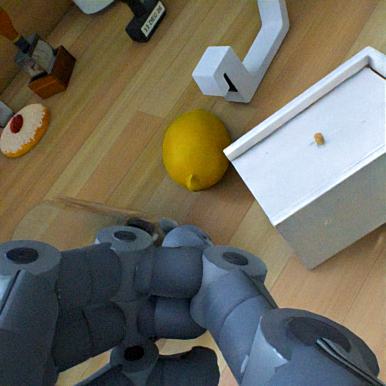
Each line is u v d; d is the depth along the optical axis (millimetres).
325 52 300
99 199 349
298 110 210
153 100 381
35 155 441
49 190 394
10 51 566
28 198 406
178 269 103
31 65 461
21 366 62
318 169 191
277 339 71
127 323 114
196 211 287
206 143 259
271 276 235
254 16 366
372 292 203
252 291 91
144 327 114
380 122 187
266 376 69
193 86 361
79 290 92
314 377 57
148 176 331
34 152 446
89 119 422
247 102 312
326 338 73
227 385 217
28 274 82
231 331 85
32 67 464
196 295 107
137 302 113
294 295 222
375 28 288
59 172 401
